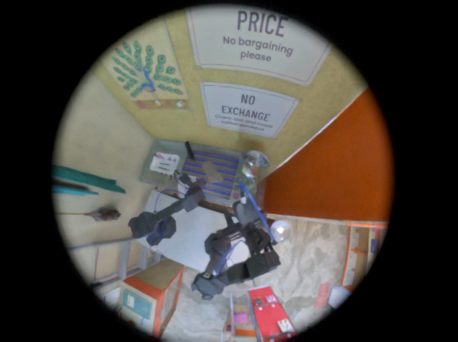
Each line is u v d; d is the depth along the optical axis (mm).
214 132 739
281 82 321
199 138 852
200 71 346
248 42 221
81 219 418
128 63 296
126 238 722
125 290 618
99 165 517
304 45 182
